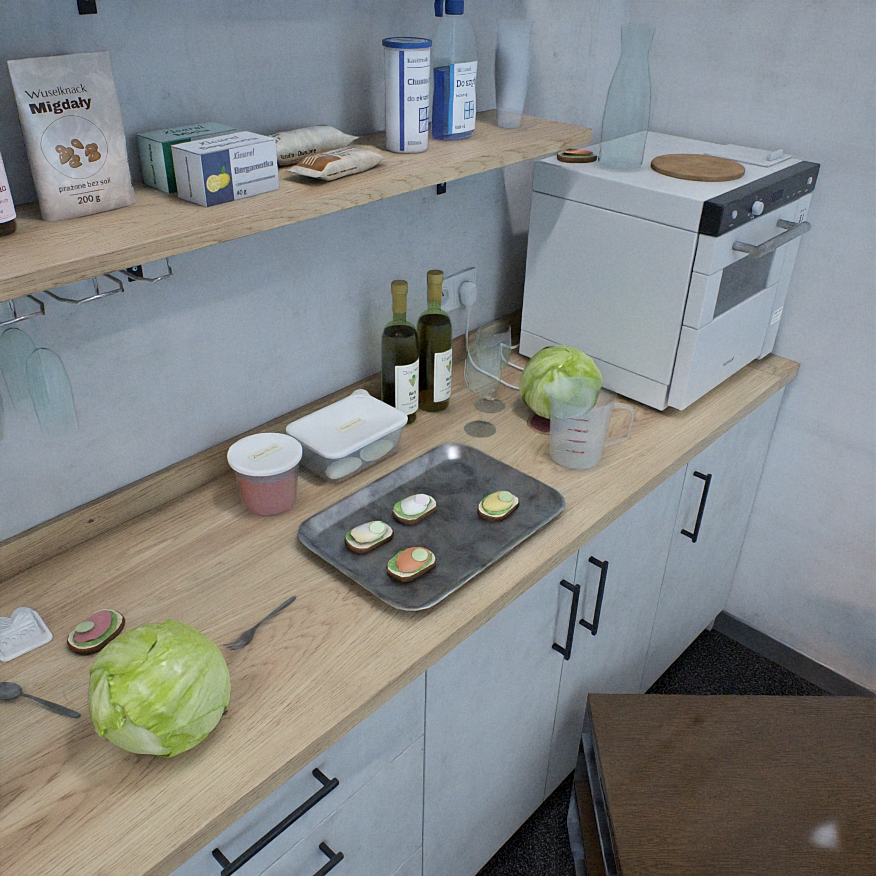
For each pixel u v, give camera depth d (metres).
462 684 1.380
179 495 1.520
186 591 1.309
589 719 1.730
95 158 1.083
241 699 1.133
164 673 0.987
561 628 1.603
